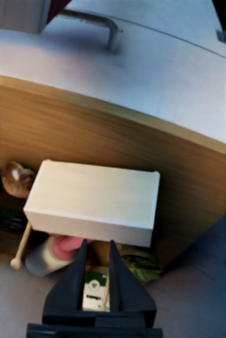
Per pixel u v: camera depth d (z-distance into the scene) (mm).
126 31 353
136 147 295
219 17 847
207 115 298
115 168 318
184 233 410
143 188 303
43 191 307
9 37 297
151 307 184
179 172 313
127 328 170
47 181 314
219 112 307
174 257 476
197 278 701
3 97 269
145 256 383
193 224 388
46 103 268
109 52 317
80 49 308
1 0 184
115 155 310
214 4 824
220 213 357
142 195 298
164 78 314
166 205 365
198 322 647
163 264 505
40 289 607
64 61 290
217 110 308
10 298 581
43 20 206
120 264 220
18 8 192
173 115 284
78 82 277
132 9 402
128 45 334
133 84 294
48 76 273
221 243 767
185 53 359
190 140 274
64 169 321
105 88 281
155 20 396
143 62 321
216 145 280
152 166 313
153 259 388
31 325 171
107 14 373
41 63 281
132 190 302
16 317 566
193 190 332
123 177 311
